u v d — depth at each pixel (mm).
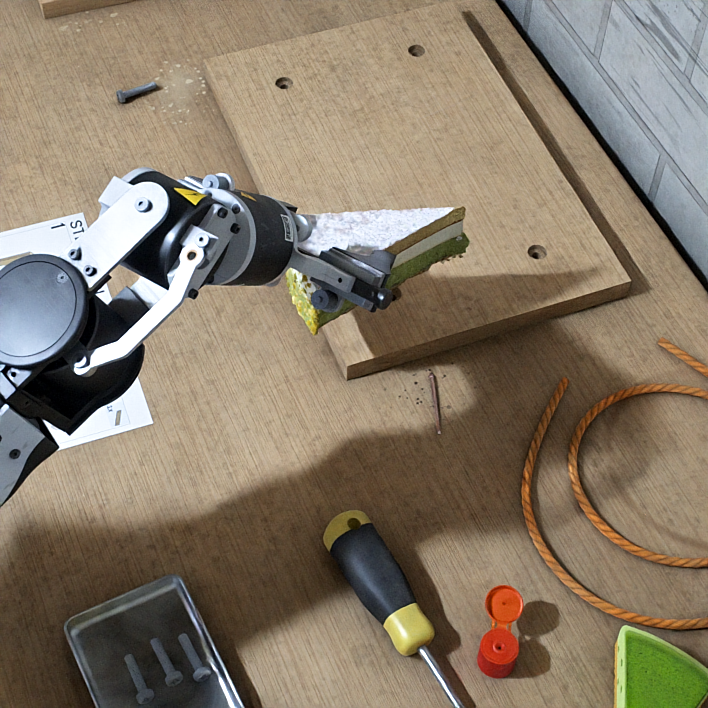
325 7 1233
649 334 1027
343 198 1074
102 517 923
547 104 1168
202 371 996
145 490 936
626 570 912
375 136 1115
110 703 843
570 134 1148
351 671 864
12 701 846
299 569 905
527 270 1037
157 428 966
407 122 1125
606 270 1039
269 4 1233
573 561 914
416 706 852
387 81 1153
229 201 785
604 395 994
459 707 840
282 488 941
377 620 885
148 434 963
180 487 939
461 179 1090
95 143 1126
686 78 1018
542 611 892
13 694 849
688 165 1054
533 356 1012
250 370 997
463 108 1137
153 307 714
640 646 837
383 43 1180
